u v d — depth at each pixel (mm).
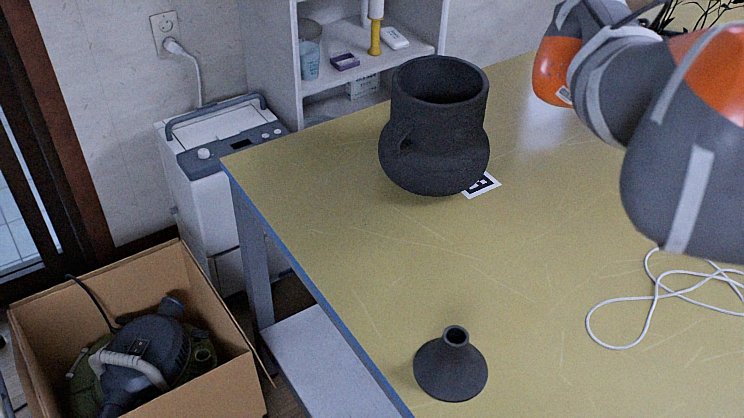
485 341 1074
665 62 697
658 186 650
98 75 1787
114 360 1440
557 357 1055
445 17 1928
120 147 1950
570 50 977
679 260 1218
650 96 735
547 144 1466
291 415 1819
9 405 1595
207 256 1880
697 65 639
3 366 1913
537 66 1015
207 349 1602
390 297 1136
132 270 1642
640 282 1176
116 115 1884
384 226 1263
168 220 2211
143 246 2207
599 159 1432
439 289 1152
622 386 1020
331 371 1649
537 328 1096
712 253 664
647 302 1143
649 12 1945
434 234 1251
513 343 1073
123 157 1975
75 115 1816
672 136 636
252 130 1804
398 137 1184
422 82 1321
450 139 1217
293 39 1670
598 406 994
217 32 1912
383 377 1026
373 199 1319
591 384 1021
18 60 1661
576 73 875
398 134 1185
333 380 1630
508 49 2705
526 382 1020
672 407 997
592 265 1203
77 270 2172
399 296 1138
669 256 1225
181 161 1701
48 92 1731
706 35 657
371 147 1443
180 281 1758
